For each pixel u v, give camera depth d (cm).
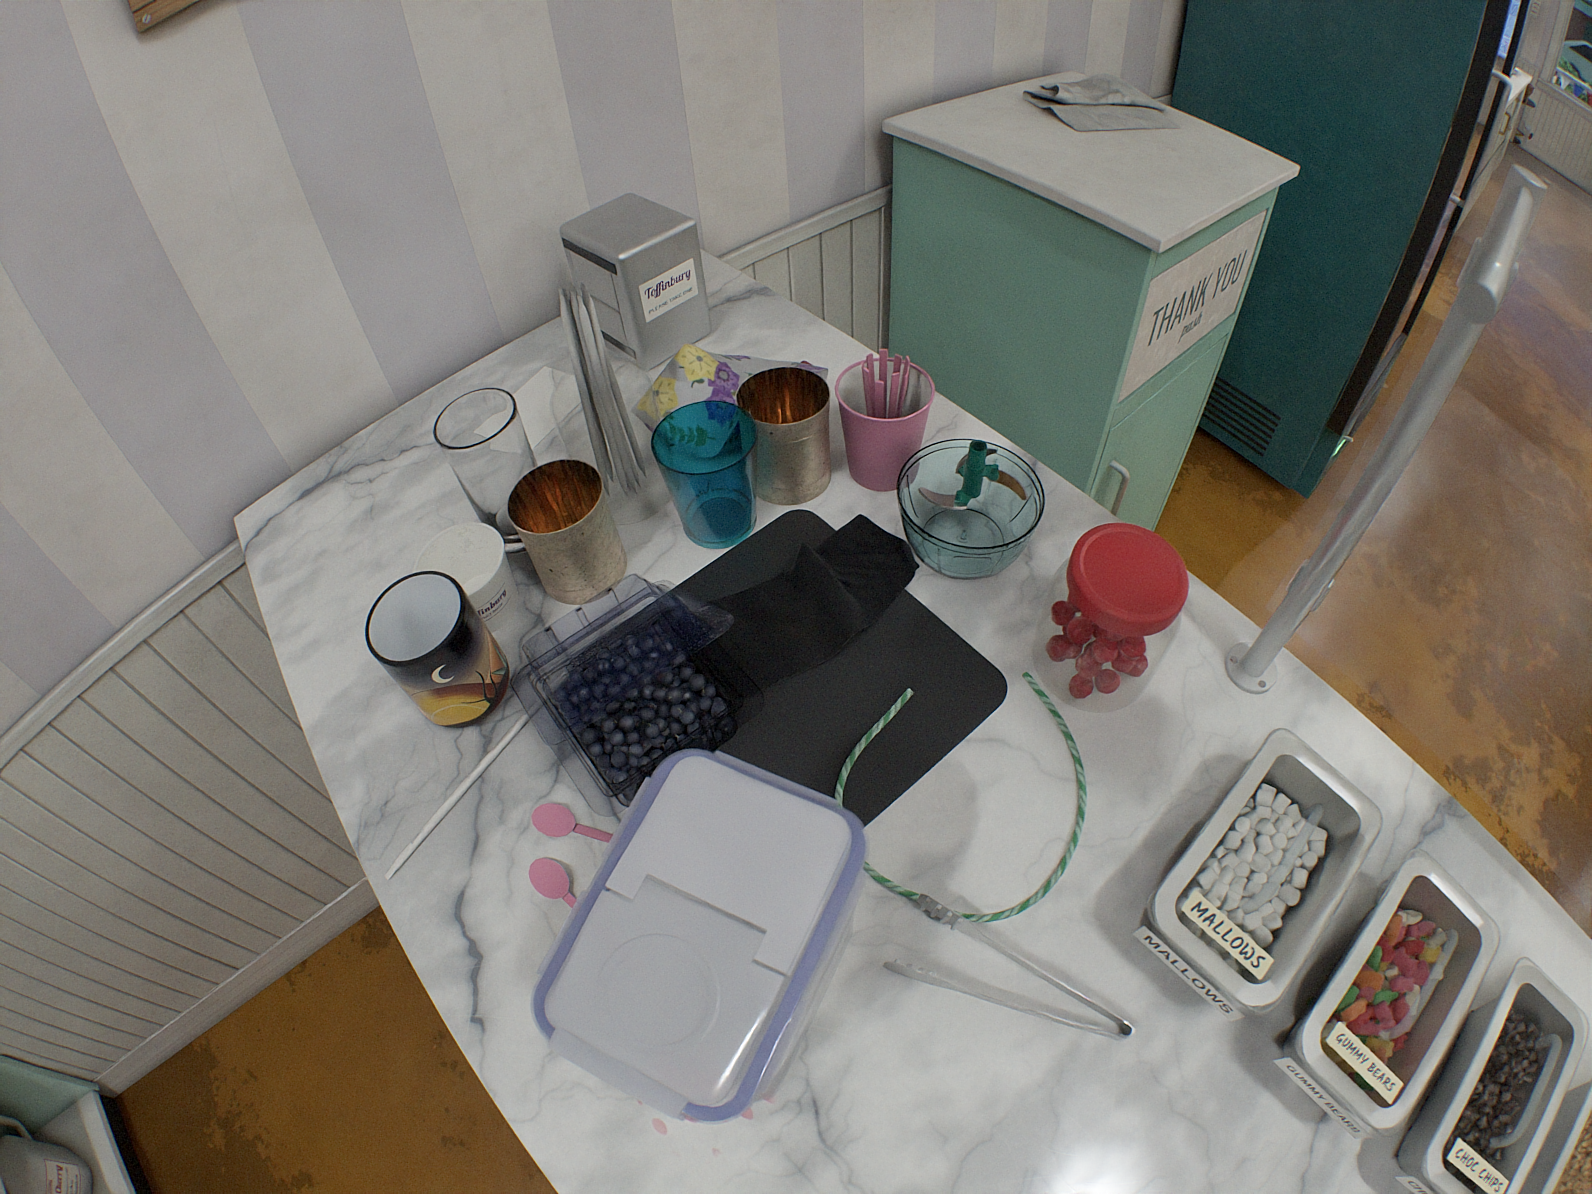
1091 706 57.1
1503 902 43.1
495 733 58.1
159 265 53.5
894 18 92.3
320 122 56.9
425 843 52.8
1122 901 48.3
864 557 65.7
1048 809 52.6
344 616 65.5
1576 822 123.8
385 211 67.9
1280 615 51.5
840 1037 44.4
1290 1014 41.9
